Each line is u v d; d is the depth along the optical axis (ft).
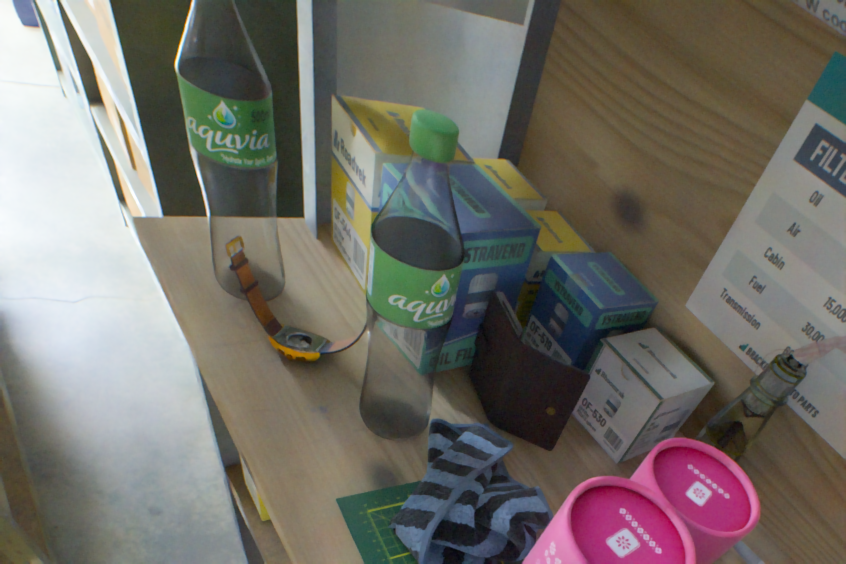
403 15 2.664
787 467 1.784
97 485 4.320
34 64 7.172
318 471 1.477
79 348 4.970
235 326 1.675
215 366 1.565
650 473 1.076
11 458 3.961
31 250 5.427
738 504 1.135
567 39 1.930
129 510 4.289
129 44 2.950
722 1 1.491
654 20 1.658
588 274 1.785
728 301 1.757
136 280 5.641
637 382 1.668
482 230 1.477
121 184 5.608
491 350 1.686
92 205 6.050
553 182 2.203
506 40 2.187
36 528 3.749
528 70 2.041
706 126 1.636
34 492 3.950
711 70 1.573
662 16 1.635
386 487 1.518
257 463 1.431
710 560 1.136
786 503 1.830
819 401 1.627
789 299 1.601
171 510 4.396
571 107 2.011
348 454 1.540
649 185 1.856
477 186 1.610
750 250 1.647
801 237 1.520
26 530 3.722
